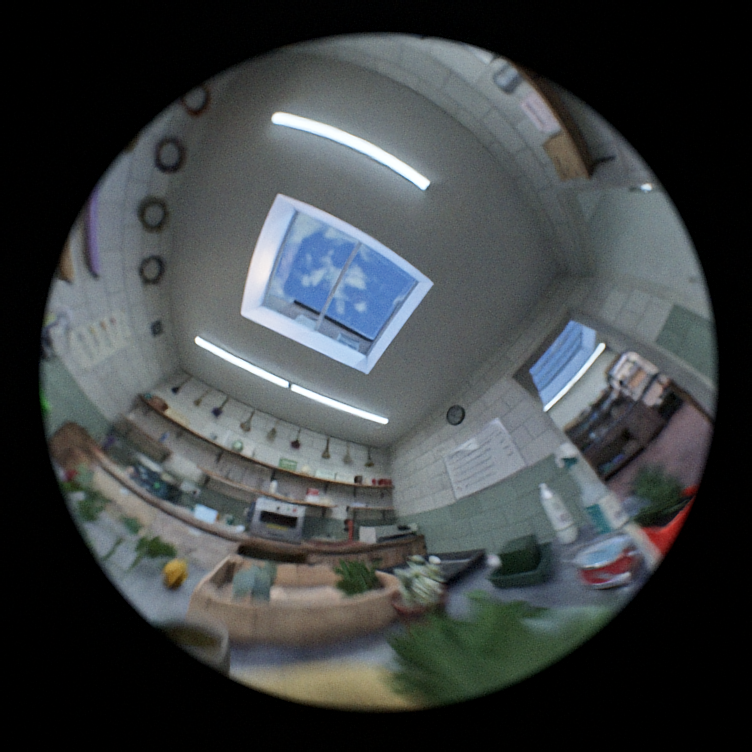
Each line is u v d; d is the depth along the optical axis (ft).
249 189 1.714
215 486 3.019
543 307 3.838
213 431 4.241
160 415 2.697
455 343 5.232
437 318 4.631
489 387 5.231
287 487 4.769
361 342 22.625
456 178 2.036
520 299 4.177
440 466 5.589
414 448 7.418
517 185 1.757
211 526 1.494
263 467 4.760
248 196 1.833
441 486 5.029
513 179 1.663
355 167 1.910
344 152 1.599
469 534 3.061
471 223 2.822
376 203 2.576
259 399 6.183
